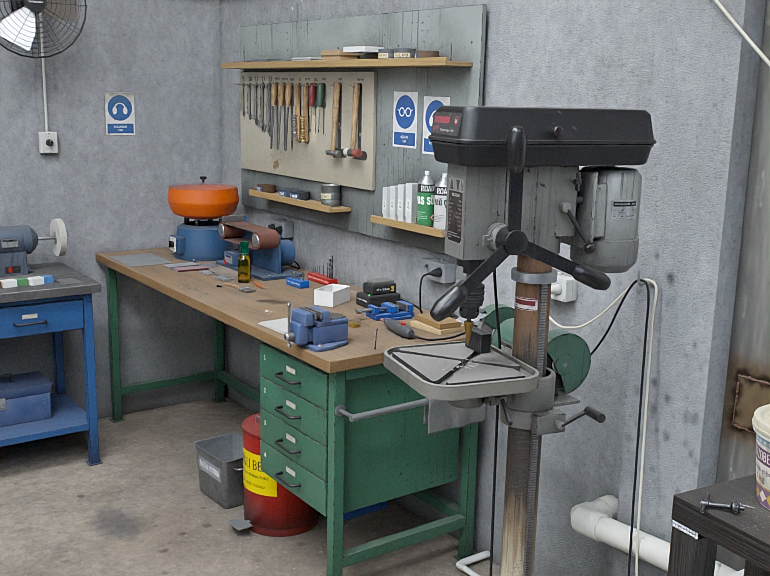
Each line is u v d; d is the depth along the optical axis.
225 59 4.763
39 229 4.432
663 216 2.511
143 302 4.811
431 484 3.300
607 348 2.854
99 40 4.433
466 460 3.340
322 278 3.968
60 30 4.071
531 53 2.986
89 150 4.502
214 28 4.761
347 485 3.075
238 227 4.160
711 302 2.416
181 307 4.942
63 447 4.399
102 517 3.693
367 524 3.690
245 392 4.778
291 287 3.902
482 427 3.385
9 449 4.360
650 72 2.616
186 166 4.811
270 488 3.527
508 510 2.167
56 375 4.525
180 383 4.924
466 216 1.927
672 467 2.575
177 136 4.752
